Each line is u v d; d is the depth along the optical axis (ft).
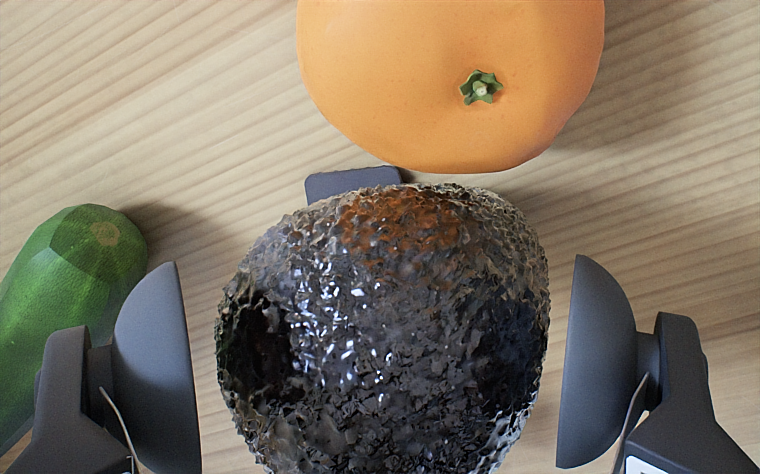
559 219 0.665
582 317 0.371
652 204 0.638
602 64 0.568
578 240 0.676
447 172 0.485
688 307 0.703
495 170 0.481
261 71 0.623
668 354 0.364
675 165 0.611
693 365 0.355
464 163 0.464
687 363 0.356
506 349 0.409
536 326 0.453
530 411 0.443
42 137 0.708
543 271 0.515
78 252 0.637
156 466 0.360
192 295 0.811
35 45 0.645
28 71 0.663
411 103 0.427
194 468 0.358
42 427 0.305
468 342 0.394
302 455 0.398
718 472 0.285
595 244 0.675
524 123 0.444
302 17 0.443
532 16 0.405
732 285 0.678
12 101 0.688
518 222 0.534
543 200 0.655
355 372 0.376
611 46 0.558
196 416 0.347
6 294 0.666
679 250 0.664
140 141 0.691
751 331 0.708
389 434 0.378
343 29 0.412
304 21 0.441
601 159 0.620
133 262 0.673
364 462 0.385
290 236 0.432
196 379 0.904
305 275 0.406
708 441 0.302
